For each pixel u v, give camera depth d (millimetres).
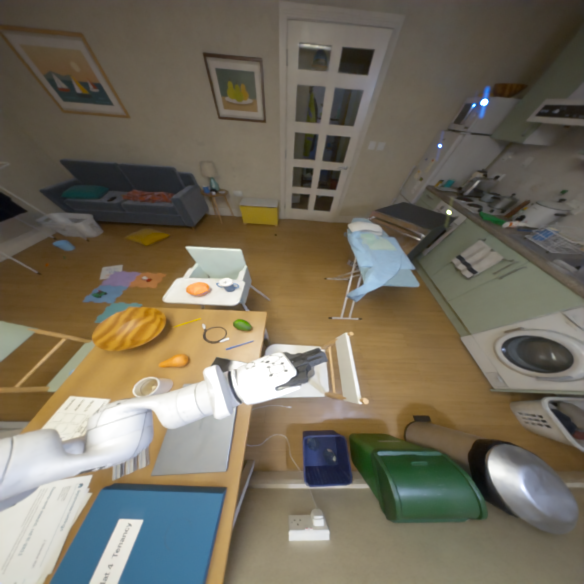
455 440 871
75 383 654
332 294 1991
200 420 585
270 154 2301
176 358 676
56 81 1765
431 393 1348
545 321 1132
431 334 1709
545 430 1114
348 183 2601
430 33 1489
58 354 1376
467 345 1609
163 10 1420
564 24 1441
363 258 1092
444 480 675
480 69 1653
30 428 562
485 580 478
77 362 953
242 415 619
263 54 1601
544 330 1139
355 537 604
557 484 631
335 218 3158
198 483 505
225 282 909
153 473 498
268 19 1446
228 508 477
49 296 1739
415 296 2049
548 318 1120
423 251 2197
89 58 1634
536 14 1405
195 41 1546
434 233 1599
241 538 591
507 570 506
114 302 1738
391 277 1020
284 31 1486
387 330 1709
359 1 1371
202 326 834
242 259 1108
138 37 1534
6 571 395
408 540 597
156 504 448
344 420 1199
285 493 837
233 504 483
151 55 1618
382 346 1591
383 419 1216
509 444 754
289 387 273
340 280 2159
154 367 708
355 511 728
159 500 452
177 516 437
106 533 414
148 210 2369
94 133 2139
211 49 1582
